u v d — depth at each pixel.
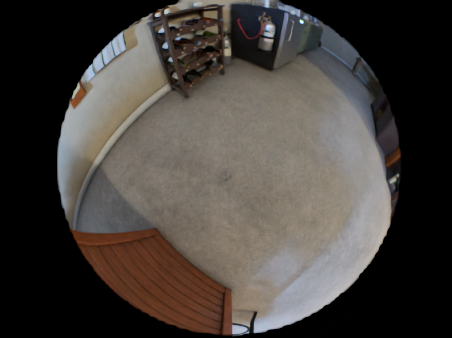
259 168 0.874
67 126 0.320
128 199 0.795
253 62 1.258
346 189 0.810
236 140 0.940
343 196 0.793
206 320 0.220
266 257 0.685
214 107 1.042
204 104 1.055
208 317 0.249
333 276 0.549
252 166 0.878
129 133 0.982
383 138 0.832
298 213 0.773
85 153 0.667
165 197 0.810
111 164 0.886
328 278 0.553
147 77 0.830
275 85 1.155
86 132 0.591
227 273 0.651
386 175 0.819
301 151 0.915
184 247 0.707
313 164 0.882
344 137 0.973
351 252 0.607
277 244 0.712
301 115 1.030
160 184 0.838
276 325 0.352
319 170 0.866
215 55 0.914
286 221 0.759
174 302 0.260
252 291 0.593
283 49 0.914
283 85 1.162
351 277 0.453
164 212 0.778
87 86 0.351
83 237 0.155
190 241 0.722
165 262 0.504
